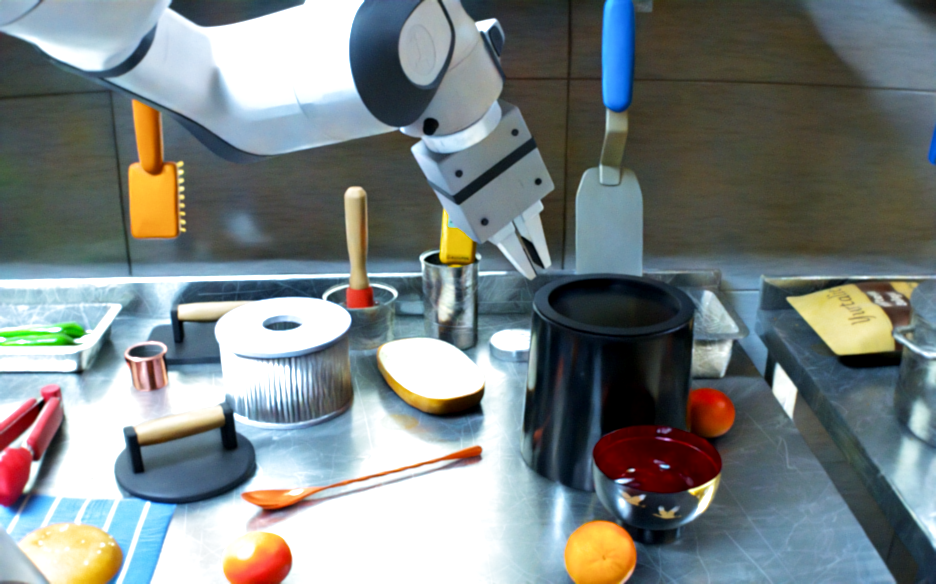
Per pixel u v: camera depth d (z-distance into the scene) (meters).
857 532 0.825
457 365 1.097
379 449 0.981
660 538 0.820
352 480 0.912
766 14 1.183
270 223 1.280
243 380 1.008
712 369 1.112
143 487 0.886
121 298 1.289
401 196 1.270
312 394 1.015
